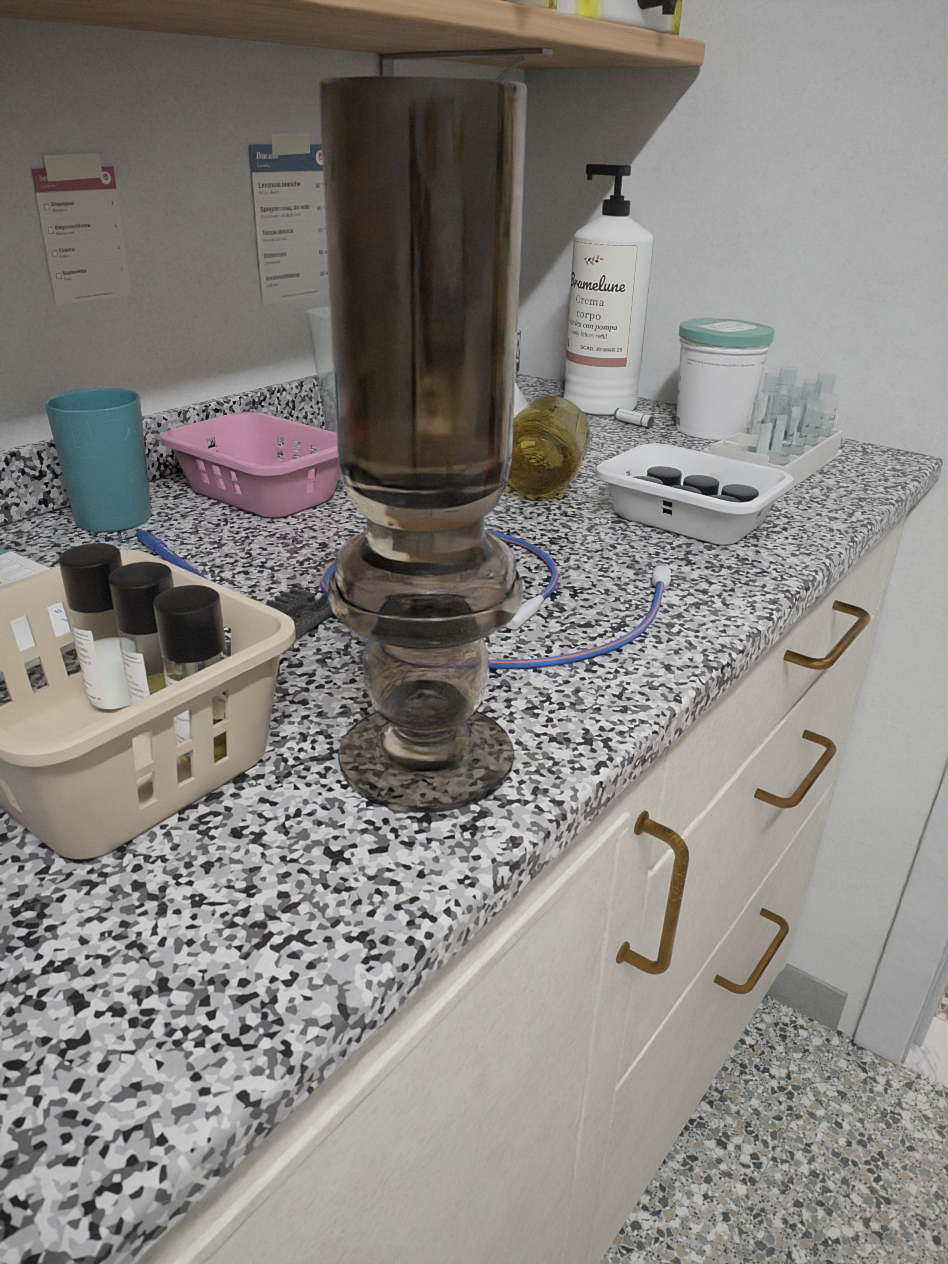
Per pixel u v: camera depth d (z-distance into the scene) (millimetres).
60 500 812
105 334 816
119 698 524
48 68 707
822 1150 1235
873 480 930
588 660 600
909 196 938
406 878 422
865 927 1306
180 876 420
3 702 542
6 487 769
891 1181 1197
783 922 1077
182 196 832
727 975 1059
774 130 993
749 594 691
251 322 938
